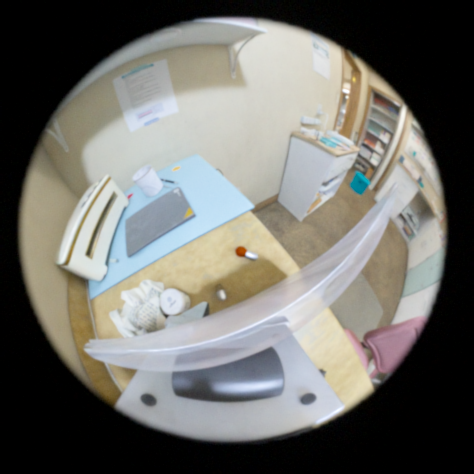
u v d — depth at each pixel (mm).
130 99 177
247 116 484
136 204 370
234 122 488
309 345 136
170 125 364
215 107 386
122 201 340
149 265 249
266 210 1228
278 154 807
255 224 286
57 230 135
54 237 116
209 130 470
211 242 270
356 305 610
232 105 406
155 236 273
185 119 376
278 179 1047
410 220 557
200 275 232
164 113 308
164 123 343
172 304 166
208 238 276
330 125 747
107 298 197
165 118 328
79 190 263
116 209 308
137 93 174
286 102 464
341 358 95
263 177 928
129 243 269
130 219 319
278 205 1254
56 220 132
